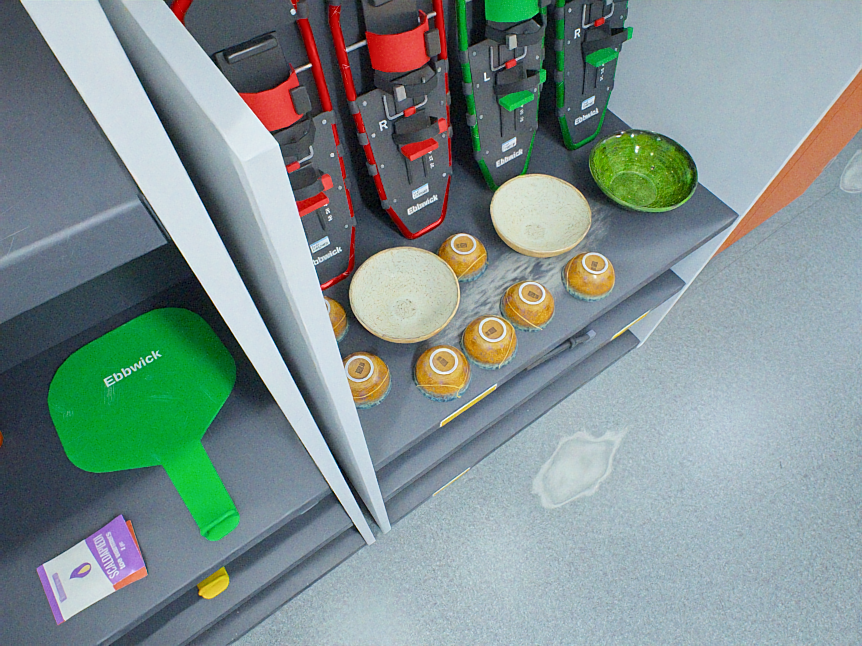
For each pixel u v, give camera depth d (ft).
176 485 3.034
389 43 2.937
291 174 3.200
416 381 3.558
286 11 2.652
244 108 1.113
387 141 3.494
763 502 5.585
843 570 5.293
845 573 5.280
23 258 0.940
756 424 5.984
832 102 3.412
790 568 5.292
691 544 5.377
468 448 5.623
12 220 0.965
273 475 3.091
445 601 5.093
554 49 3.918
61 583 2.743
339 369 1.987
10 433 3.174
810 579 5.248
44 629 2.708
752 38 3.582
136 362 3.383
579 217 4.047
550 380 4.697
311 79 3.135
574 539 5.377
